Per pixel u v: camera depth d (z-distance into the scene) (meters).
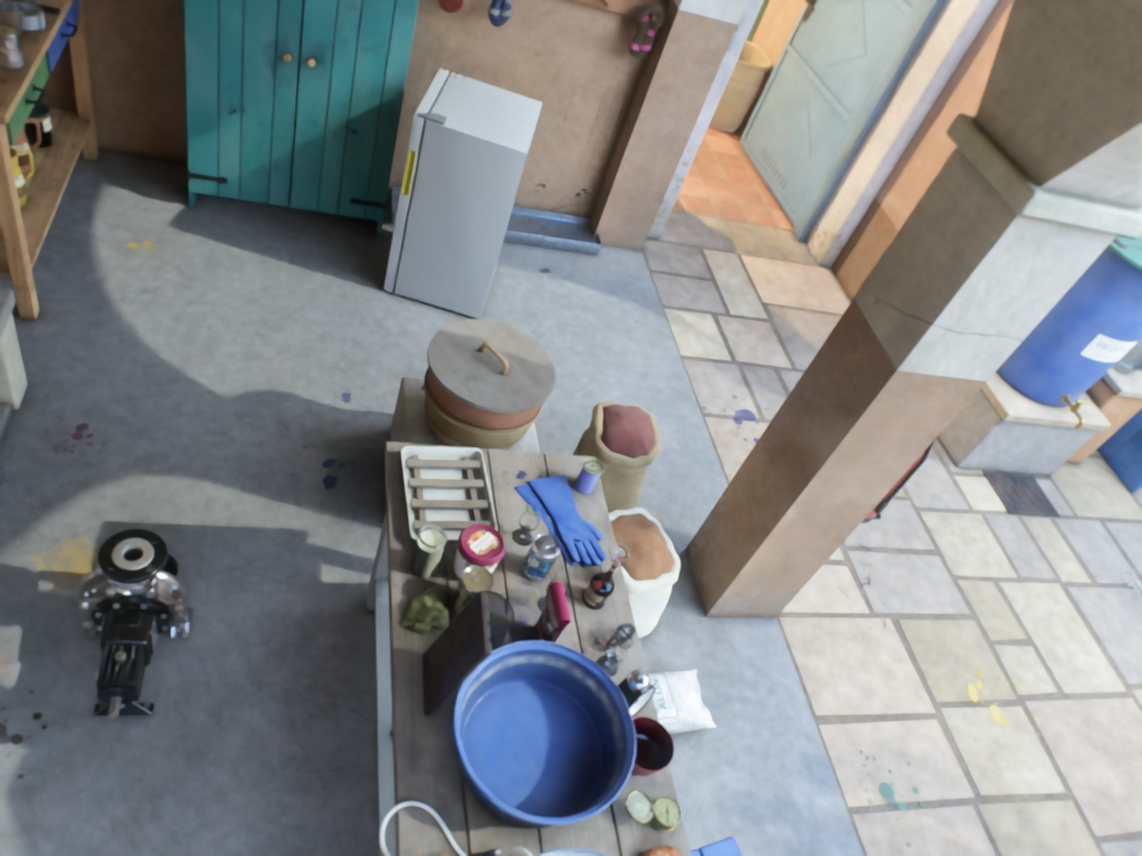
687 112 4.081
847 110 4.936
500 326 2.879
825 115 5.127
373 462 3.124
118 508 2.702
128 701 2.189
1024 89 1.886
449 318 3.809
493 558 1.952
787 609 3.213
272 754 2.329
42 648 2.346
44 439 2.796
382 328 3.636
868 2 4.799
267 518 2.834
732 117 6.009
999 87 1.955
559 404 3.628
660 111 4.055
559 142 4.262
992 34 4.077
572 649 1.817
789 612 3.210
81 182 3.724
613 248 4.604
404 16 3.332
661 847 1.708
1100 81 1.706
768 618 3.155
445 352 2.711
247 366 3.269
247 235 3.801
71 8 3.249
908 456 2.509
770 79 5.675
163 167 3.963
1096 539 4.064
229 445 2.992
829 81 5.102
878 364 2.280
